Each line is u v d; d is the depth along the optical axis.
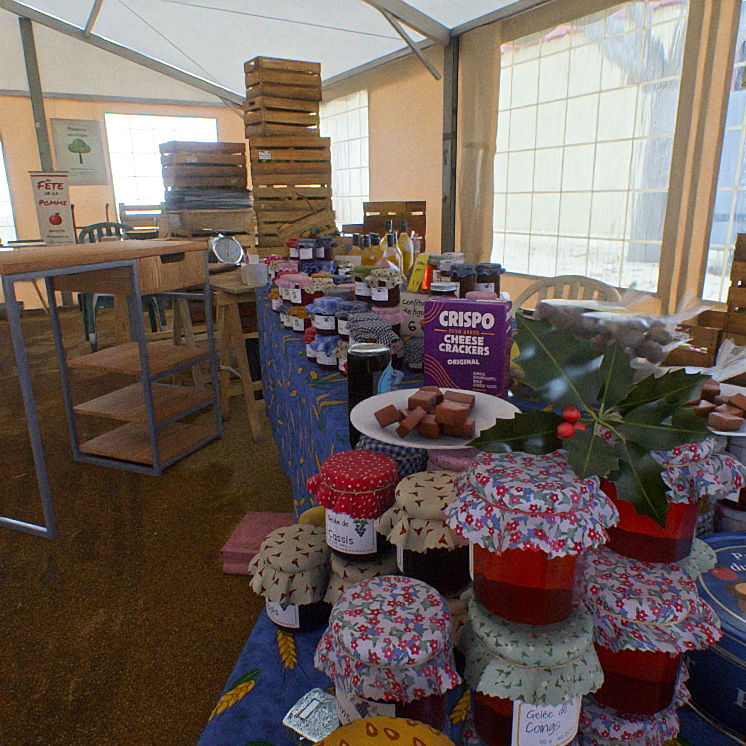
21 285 6.868
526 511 0.316
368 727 0.280
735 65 2.714
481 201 4.307
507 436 0.360
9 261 2.001
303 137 4.580
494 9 3.915
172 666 1.592
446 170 4.567
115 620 1.770
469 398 0.679
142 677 1.557
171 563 2.044
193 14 5.265
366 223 4.824
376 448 0.598
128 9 5.600
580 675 0.336
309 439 1.495
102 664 1.603
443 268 1.919
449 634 0.348
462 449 0.585
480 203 4.319
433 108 4.688
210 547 2.135
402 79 4.999
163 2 5.197
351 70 5.588
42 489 2.143
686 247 3.042
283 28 5.066
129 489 2.574
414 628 0.343
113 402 2.886
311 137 4.592
